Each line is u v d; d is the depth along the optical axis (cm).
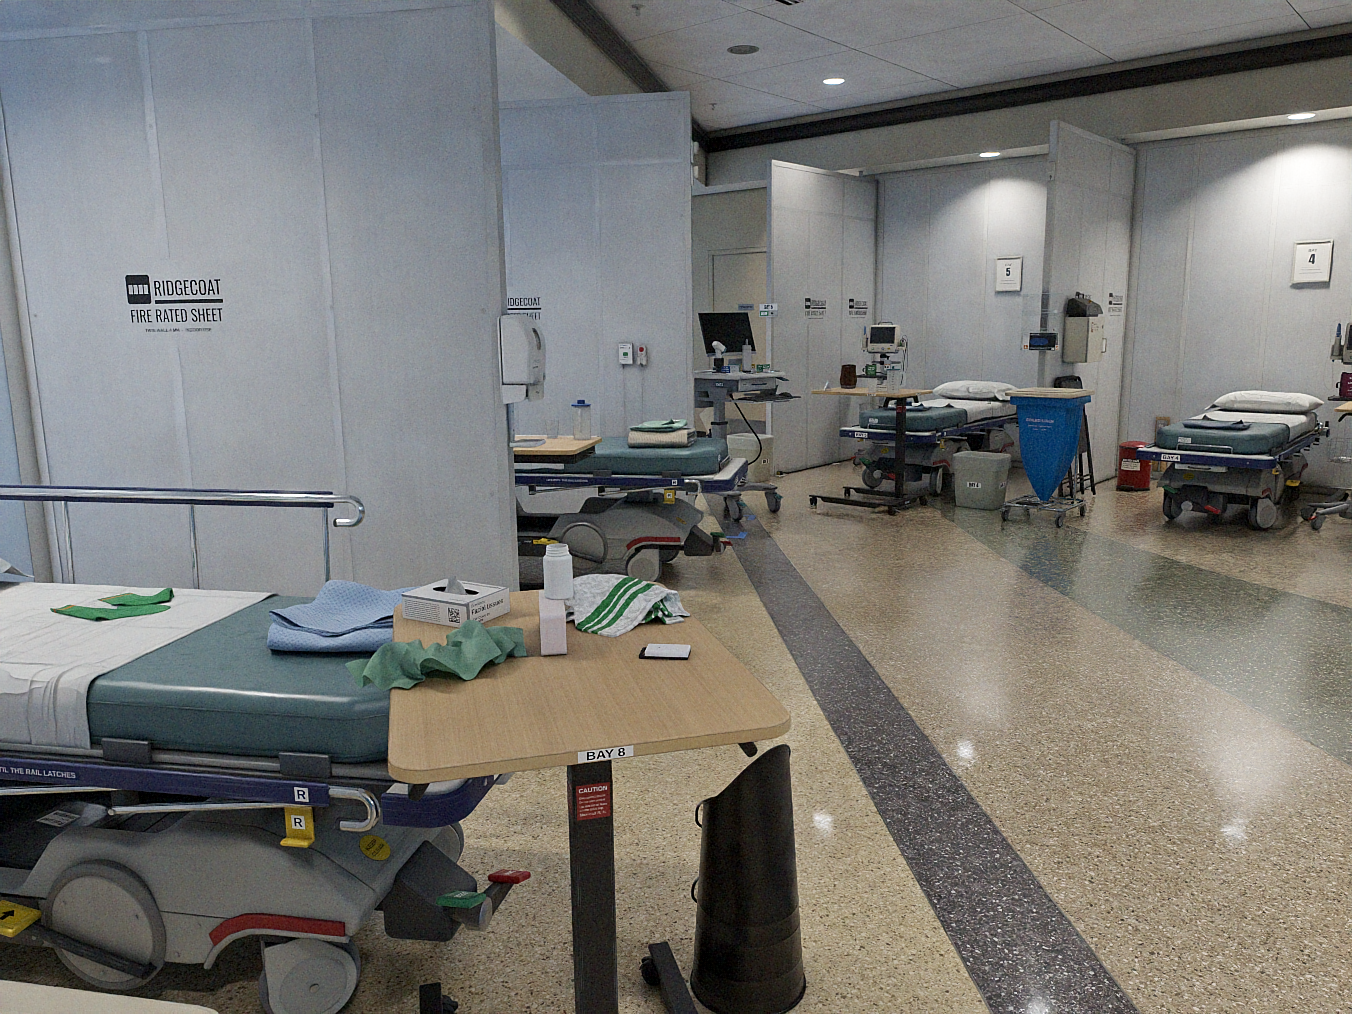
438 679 147.2
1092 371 802.2
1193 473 660.9
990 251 919.2
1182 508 645.7
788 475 902.6
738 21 660.0
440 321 316.1
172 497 258.1
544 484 525.4
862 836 272.9
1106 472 856.5
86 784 183.4
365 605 226.4
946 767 314.0
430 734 127.5
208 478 342.0
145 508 349.0
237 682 188.1
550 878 254.4
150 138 323.4
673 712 133.6
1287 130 755.3
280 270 323.2
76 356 343.3
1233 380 803.9
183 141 321.6
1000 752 324.3
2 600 246.2
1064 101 811.7
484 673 149.4
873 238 989.1
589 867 137.0
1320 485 774.3
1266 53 712.1
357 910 189.5
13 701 191.5
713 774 311.3
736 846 198.3
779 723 130.0
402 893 204.3
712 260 1131.8
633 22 659.1
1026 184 889.1
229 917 193.6
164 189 325.8
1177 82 756.3
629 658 155.2
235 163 319.6
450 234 310.3
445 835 249.8
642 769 315.5
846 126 938.9
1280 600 490.8
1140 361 848.0
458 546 328.9
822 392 736.9
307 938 190.4
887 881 251.0
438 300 315.0
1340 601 487.8
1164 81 759.7
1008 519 694.7
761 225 1080.6
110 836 202.1
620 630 168.0
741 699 137.8
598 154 606.2
